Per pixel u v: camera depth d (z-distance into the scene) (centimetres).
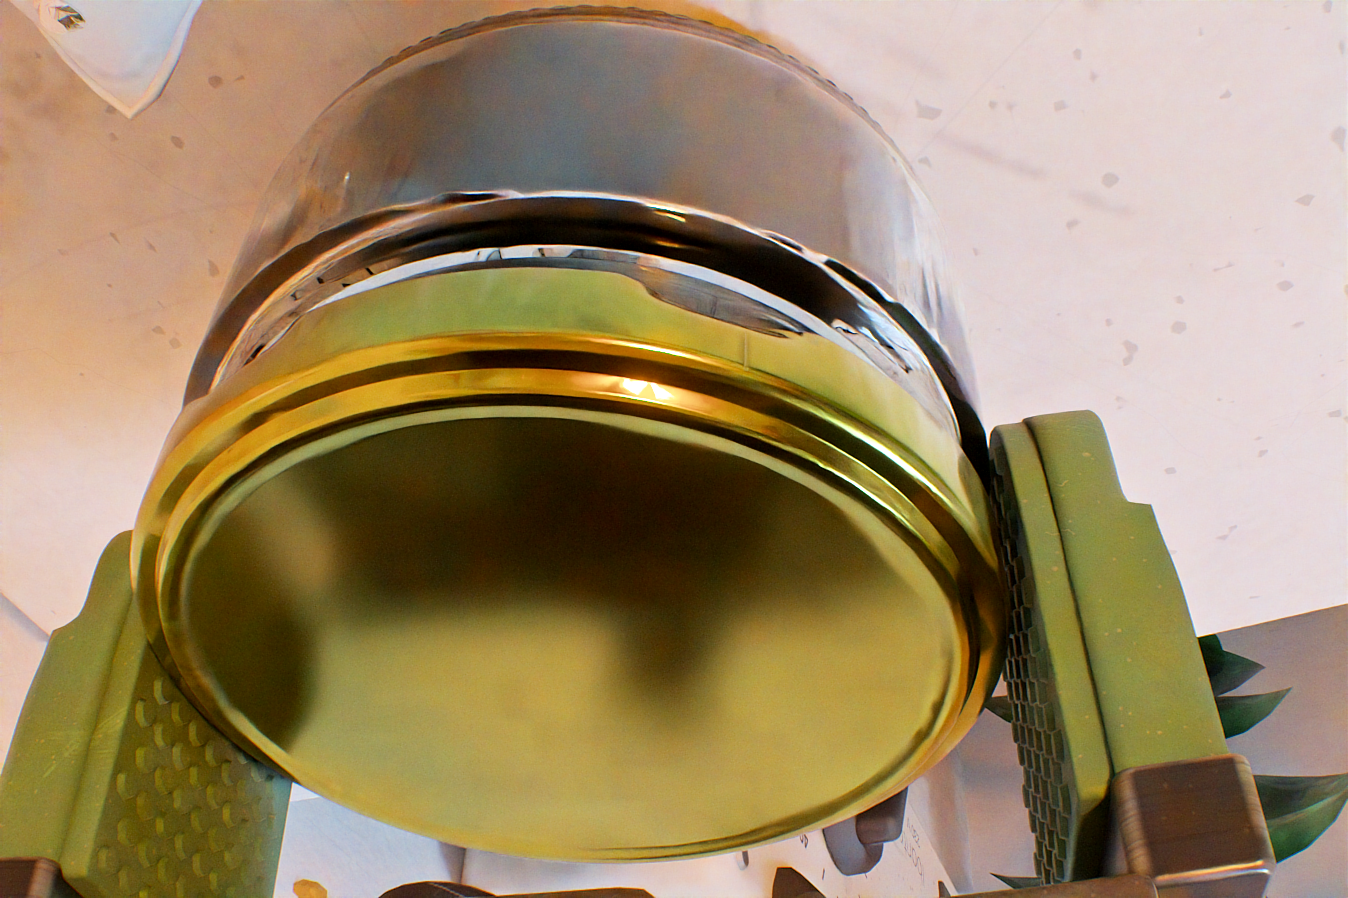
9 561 21.8
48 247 16.8
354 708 13.9
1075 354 17.7
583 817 15.4
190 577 12.3
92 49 11.3
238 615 12.7
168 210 16.3
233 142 15.6
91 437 19.4
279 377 10.7
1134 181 15.7
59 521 20.9
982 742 133.8
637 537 11.7
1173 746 10.9
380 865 35.8
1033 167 15.6
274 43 14.6
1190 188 15.7
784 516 11.4
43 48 14.6
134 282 17.2
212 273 17.1
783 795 14.9
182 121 15.4
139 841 12.9
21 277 17.2
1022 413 18.6
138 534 12.1
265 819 15.8
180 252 16.8
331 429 10.7
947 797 121.1
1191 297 16.9
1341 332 17.2
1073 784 11.0
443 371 10.5
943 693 13.3
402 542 11.8
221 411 11.0
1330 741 119.5
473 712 13.8
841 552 11.8
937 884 63.2
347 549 11.9
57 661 13.6
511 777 14.8
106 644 13.6
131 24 11.0
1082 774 10.9
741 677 13.2
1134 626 11.7
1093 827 11.2
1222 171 15.5
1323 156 15.2
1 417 19.2
